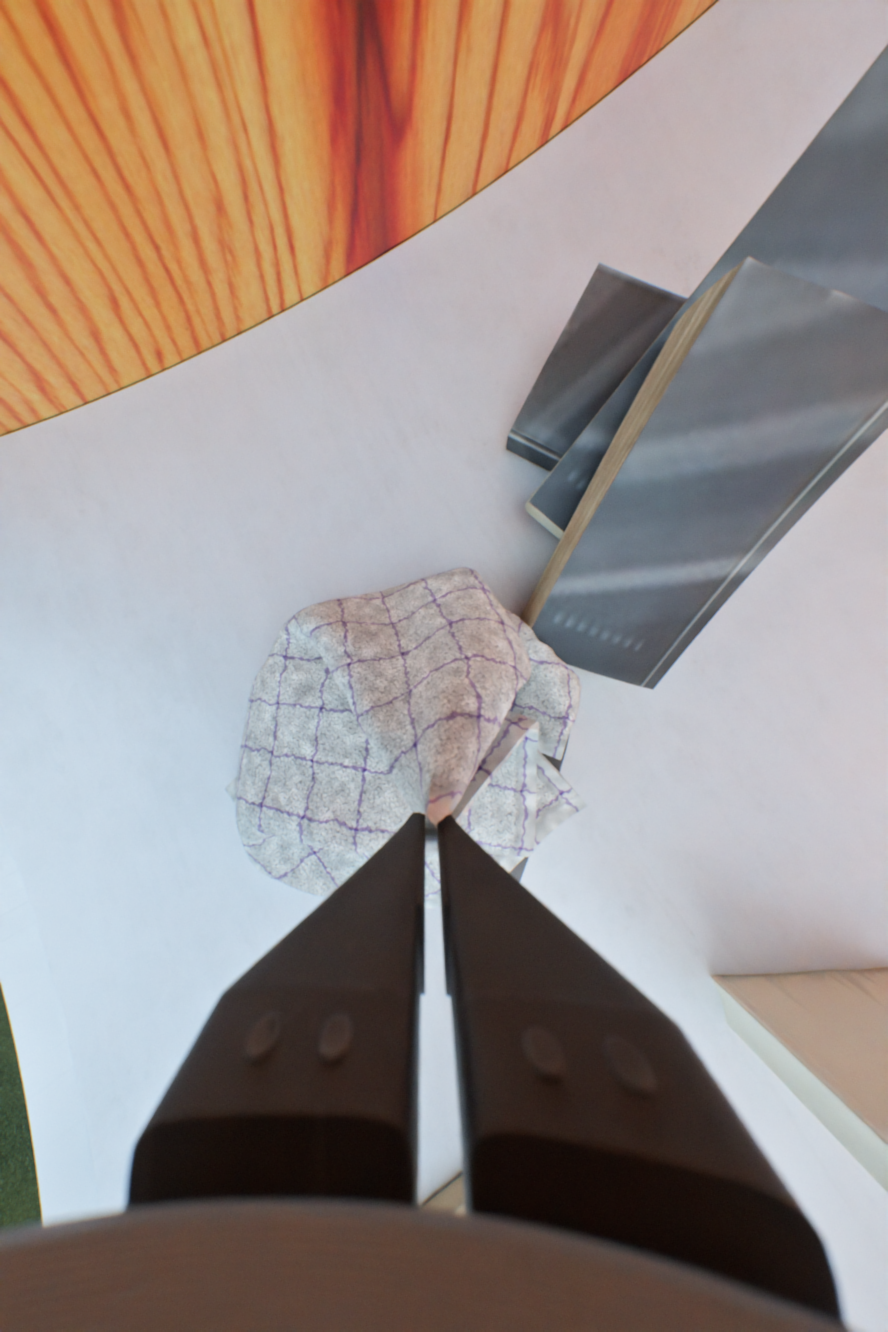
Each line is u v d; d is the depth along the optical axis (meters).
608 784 0.255
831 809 0.251
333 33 0.222
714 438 0.167
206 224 0.246
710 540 0.188
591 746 0.258
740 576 0.201
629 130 0.305
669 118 0.304
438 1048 0.241
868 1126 0.179
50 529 0.285
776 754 0.255
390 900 0.071
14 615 0.278
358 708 0.171
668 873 0.249
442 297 0.298
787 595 0.266
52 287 0.242
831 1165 0.234
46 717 0.270
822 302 0.149
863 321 0.153
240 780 0.226
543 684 0.208
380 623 0.213
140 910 0.254
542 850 0.252
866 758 0.254
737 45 0.306
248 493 0.285
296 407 0.291
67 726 0.269
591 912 0.247
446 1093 0.239
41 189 0.217
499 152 0.294
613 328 0.240
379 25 0.228
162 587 0.278
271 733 0.218
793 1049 0.203
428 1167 0.236
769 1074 0.238
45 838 0.261
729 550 0.192
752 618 0.265
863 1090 0.189
